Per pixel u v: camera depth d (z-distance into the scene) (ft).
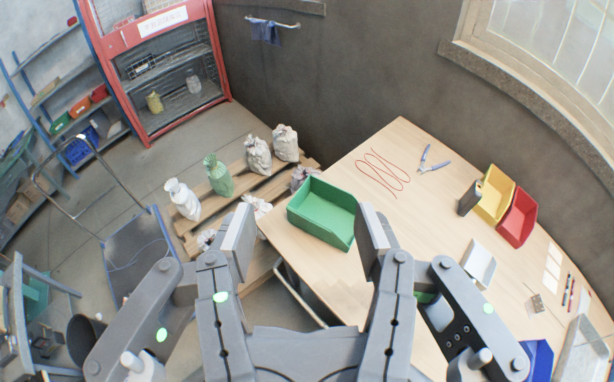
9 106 2.483
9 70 1.954
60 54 3.471
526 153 1.536
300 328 3.216
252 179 4.653
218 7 4.714
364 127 3.429
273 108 5.519
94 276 3.421
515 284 1.265
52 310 2.206
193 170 5.410
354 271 1.526
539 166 1.444
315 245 1.665
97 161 5.818
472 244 1.486
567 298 0.973
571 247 1.231
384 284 0.216
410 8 1.764
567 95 1.029
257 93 5.766
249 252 0.344
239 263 0.285
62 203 4.654
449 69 1.859
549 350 0.653
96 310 2.932
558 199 1.322
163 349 0.177
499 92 1.528
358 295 1.413
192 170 5.411
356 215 0.384
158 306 0.186
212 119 6.753
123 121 6.418
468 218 1.736
